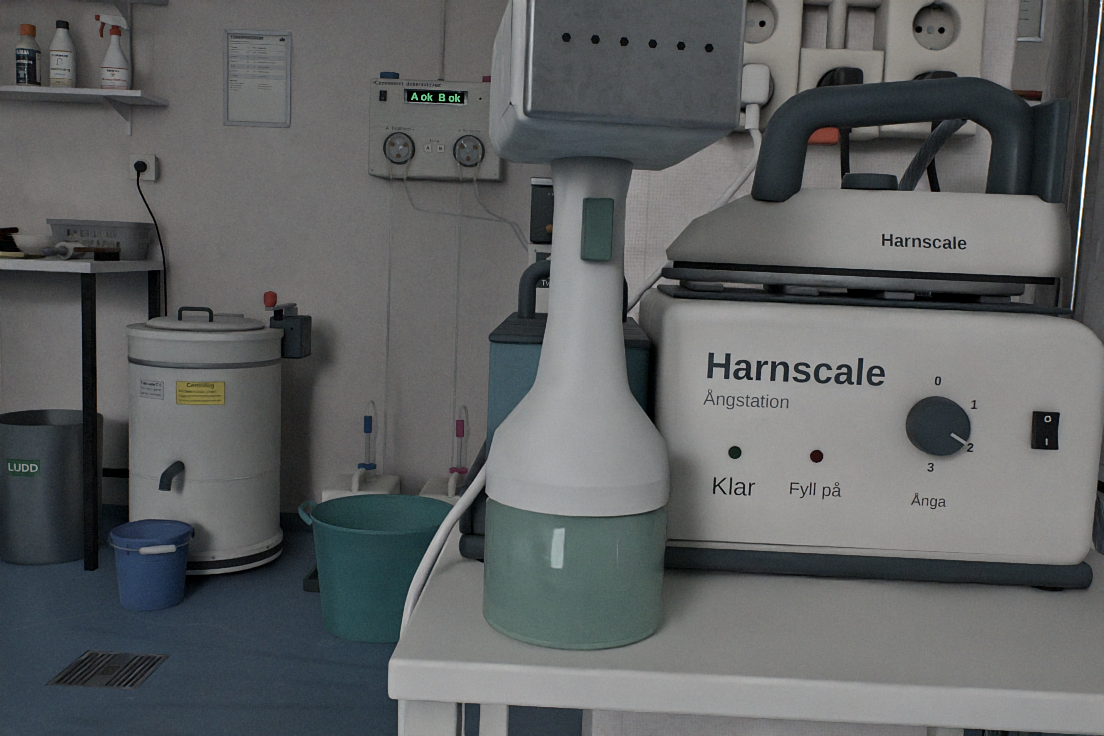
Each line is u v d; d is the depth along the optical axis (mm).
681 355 612
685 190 925
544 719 2221
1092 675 503
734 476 619
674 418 617
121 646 2516
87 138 3439
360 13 3370
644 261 933
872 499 619
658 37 430
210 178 3444
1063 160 676
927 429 597
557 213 517
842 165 849
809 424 615
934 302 664
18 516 3067
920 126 870
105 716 2151
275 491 3134
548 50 423
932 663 510
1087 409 609
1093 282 1225
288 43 3379
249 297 3485
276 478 3136
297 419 3528
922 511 619
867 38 906
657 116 433
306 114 3412
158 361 2902
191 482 2933
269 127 3419
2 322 3517
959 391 610
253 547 3042
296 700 2262
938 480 616
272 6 3375
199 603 2831
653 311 687
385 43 3379
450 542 682
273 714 2191
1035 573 621
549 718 2227
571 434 500
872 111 702
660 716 981
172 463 2926
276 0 3373
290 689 2316
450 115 3282
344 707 2238
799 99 705
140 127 3431
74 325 3512
